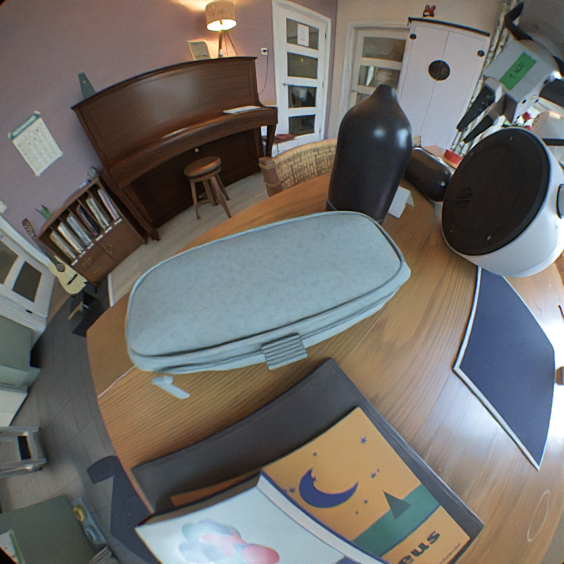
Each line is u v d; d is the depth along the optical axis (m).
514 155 0.064
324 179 0.308
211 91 0.805
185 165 1.143
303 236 0.119
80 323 0.699
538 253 0.067
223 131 0.963
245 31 0.599
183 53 0.534
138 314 0.089
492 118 0.068
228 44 0.657
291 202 0.263
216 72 0.694
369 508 0.052
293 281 0.099
